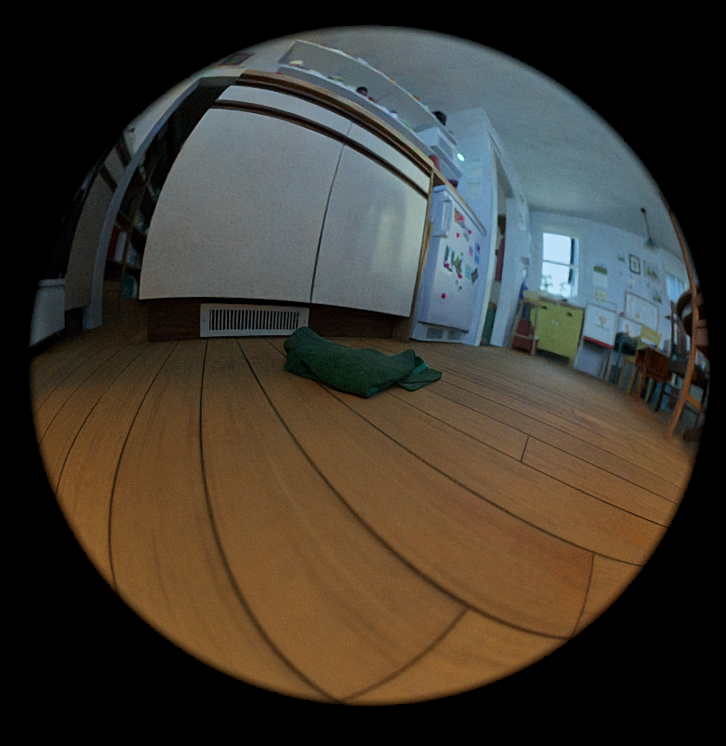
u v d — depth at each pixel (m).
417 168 0.602
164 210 0.202
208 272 0.341
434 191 0.771
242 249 0.375
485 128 0.804
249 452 0.136
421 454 0.174
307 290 0.527
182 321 0.380
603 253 1.467
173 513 0.061
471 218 0.940
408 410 0.259
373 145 0.448
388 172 0.534
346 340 0.696
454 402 0.306
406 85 0.627
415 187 0.651
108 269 0.623
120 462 0.062
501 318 2.067
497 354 1.174
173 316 0.358
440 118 0.865
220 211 0.299
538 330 2.396
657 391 0.718
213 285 0.360
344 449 0.167
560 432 0.228
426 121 0.861
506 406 0.316
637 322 1.180
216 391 0.211
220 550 0.057
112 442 0.069
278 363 0.354
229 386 0.231
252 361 0.339
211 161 0.213
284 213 0.403
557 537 0.068
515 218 1.669
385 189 0.558
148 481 0.068
